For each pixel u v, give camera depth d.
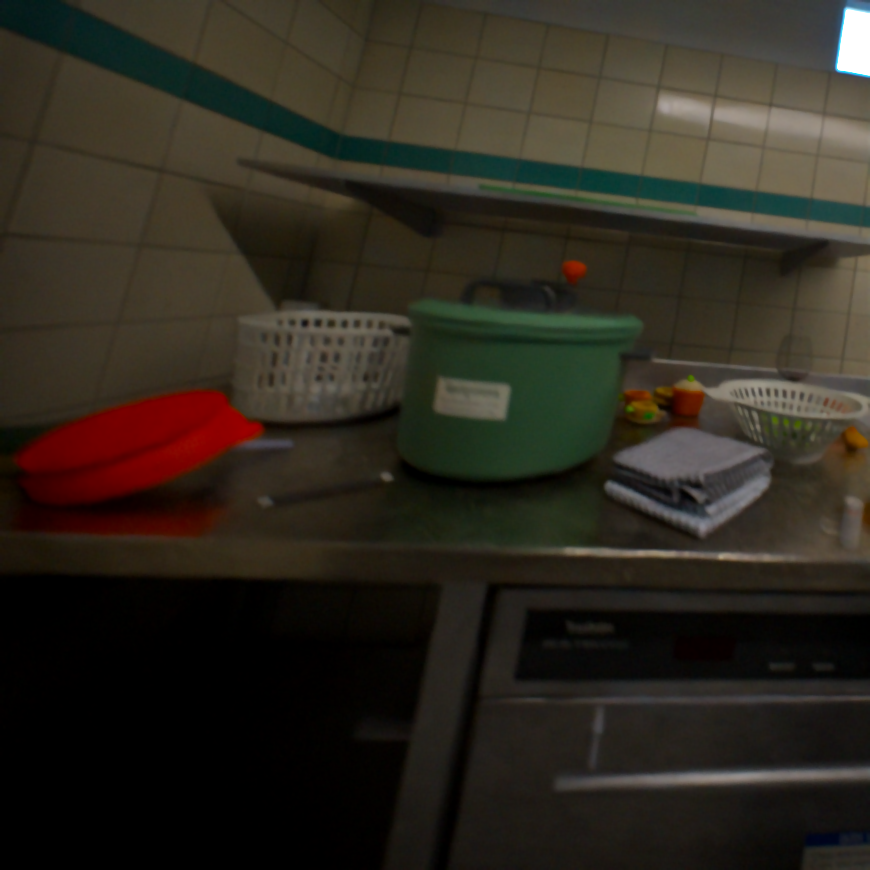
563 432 0.577
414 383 0.561
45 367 0.623
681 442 0.622
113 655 0.781
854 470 0.738
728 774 0.431
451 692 0.436
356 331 0.695
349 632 1.017
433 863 0.436
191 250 0.790
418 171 1.103
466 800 0.442
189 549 0.398
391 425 0.721
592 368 0.595
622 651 0.469
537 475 0.569
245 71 0.825
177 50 0.712
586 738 0.460
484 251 1.110
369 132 1.094
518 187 1.132
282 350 0.662
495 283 0.588
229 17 0.781
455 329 0.532
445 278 1.094
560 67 1.166
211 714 0.812
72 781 0.746
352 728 0.814
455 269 1.099
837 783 0.438
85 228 0.639
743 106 1.225
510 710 0.453
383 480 0.541
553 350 0.557
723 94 1.219
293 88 0.931
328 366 0.683
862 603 0.507
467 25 1.142
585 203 0.827
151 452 0.451
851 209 1.246
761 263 1.201
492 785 0.446
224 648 0.924
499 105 1.139
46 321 0.616
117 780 0.700
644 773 0.424
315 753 0.767
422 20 1.128
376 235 1.080
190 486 0.484
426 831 0.425
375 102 1.100
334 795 0.711
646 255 1.163
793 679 0.490
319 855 0.638
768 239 0.990
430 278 1.090
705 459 0.574
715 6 1.233
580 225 1.104
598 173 1.160
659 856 0.462
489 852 0.442
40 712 0.690
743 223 0.864
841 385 1.185
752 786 0.428
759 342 1.186
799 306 1.207
